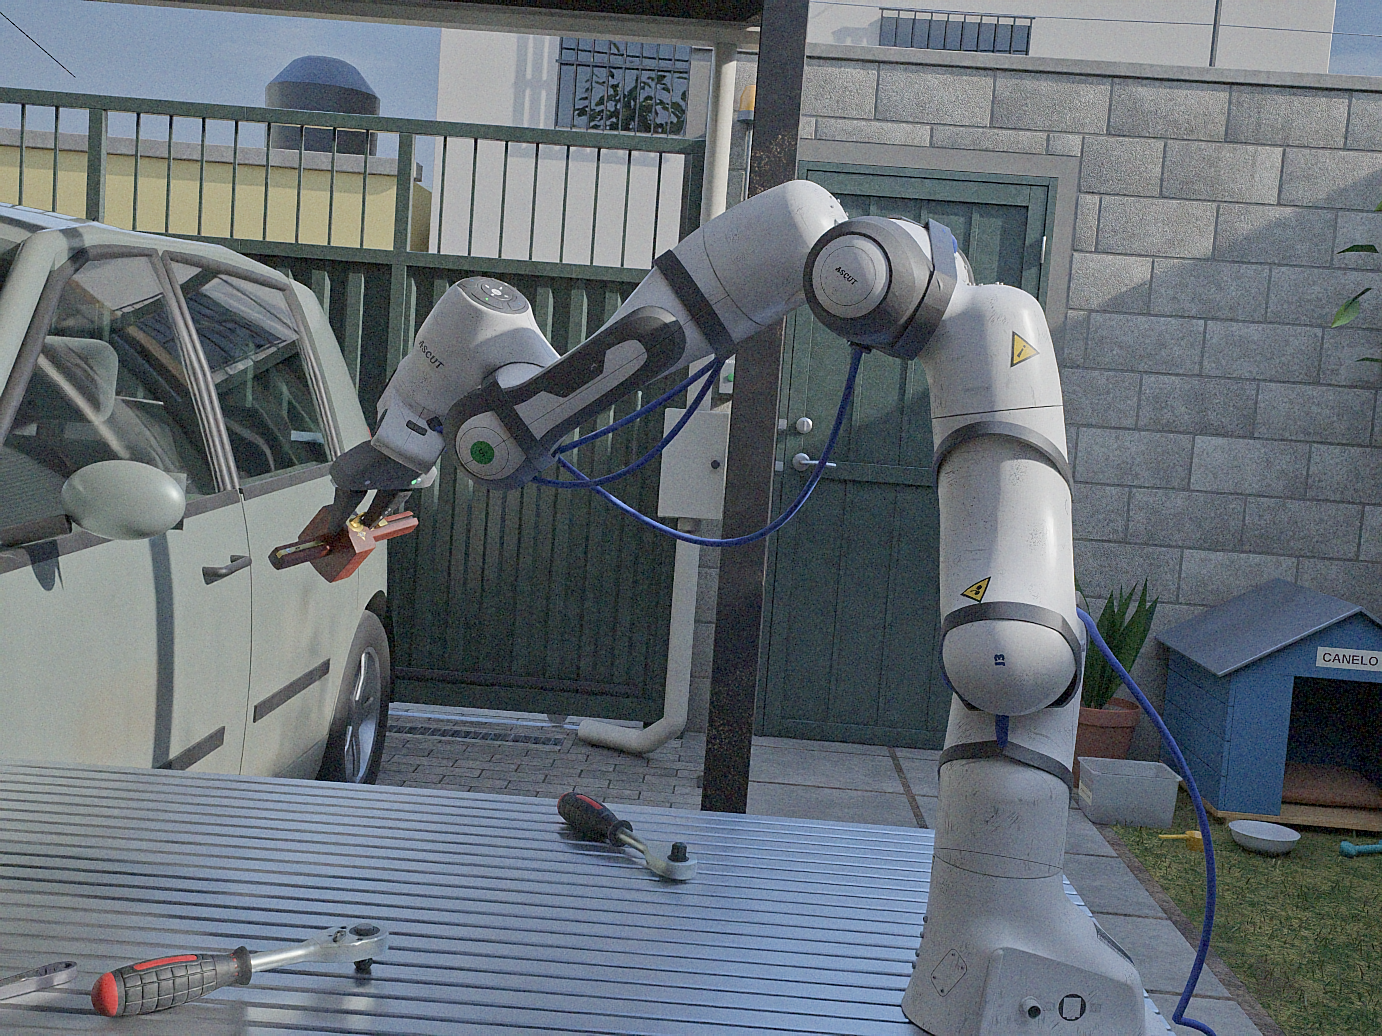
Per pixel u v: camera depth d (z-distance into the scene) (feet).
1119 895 13.075
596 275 17.334
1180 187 17.370
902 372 17.702
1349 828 15.566
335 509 5.281
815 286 4.156
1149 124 17.329
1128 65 17.249
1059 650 3.920
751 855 5.737
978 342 4.135
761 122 7.376
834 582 17.917
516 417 4.585
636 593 17.691
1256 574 17.675
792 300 4.488
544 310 17.430
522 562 17.663
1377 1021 10.769
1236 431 17.560
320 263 17.478
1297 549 17.638
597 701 17.711
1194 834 14.805
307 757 11.697
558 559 17.645
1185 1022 4.373
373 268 17.507
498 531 17.645
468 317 4.785
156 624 8.280
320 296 17.507
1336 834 15.674
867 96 17.412
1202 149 17.330
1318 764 17.180
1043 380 4.146
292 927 4.710
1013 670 3.900
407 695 17.783
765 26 7.341
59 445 9.906
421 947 4.591
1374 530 17.592
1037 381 4.134
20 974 4.124
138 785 6.075
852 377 4.456
